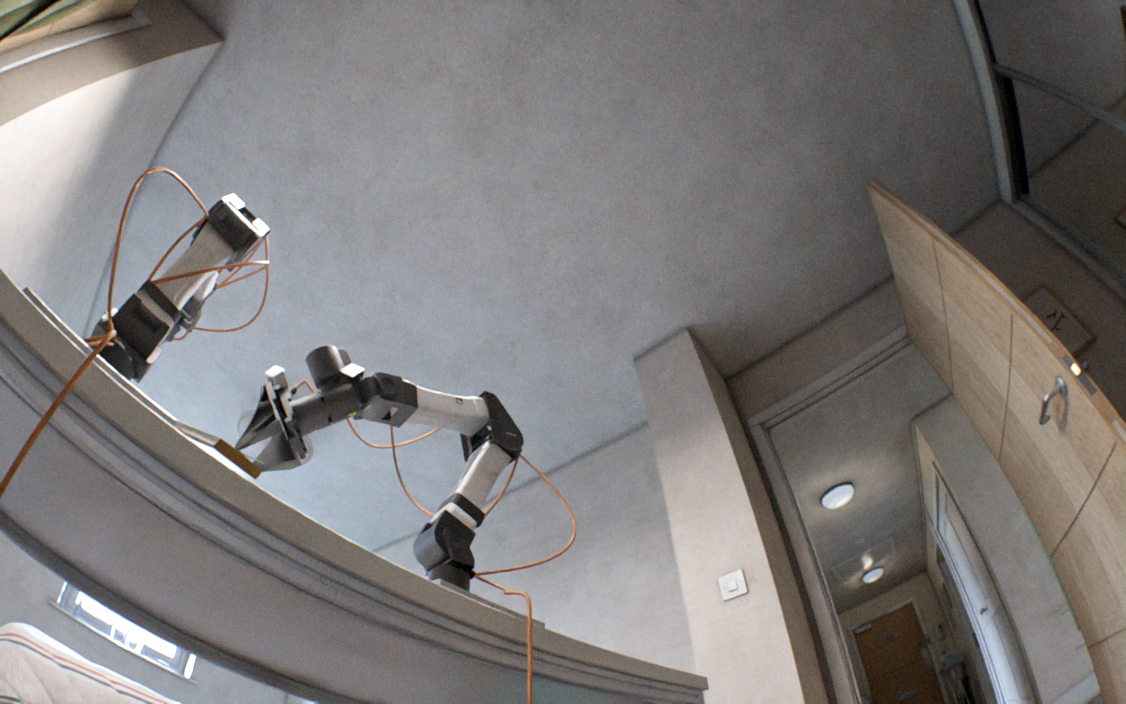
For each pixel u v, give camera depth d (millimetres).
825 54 1489
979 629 2425
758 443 2119
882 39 1412
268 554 376
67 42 734
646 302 2211
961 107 1531
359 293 2154
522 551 2676
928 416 2736
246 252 651
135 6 965
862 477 3219
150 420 331
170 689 2316
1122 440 470
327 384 747
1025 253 1554
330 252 2018
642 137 1744
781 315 2262
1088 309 1180
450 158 1787
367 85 1590
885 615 4969
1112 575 505
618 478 2583
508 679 700
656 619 1889
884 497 3461
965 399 1415
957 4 1220
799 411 2134
